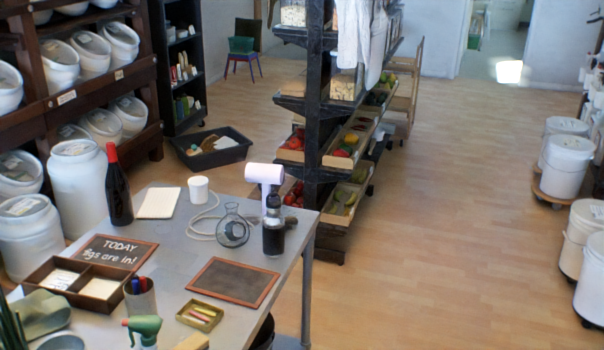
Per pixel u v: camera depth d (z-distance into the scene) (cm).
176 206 188.7
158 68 418.8
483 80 661.4
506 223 353.2
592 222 268.0
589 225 270.0
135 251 162.3
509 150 464.3
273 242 158.4
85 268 150.9
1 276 273.7
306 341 210.8
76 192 288.5
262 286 148.7
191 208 187.7
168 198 190.2
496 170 426.9
